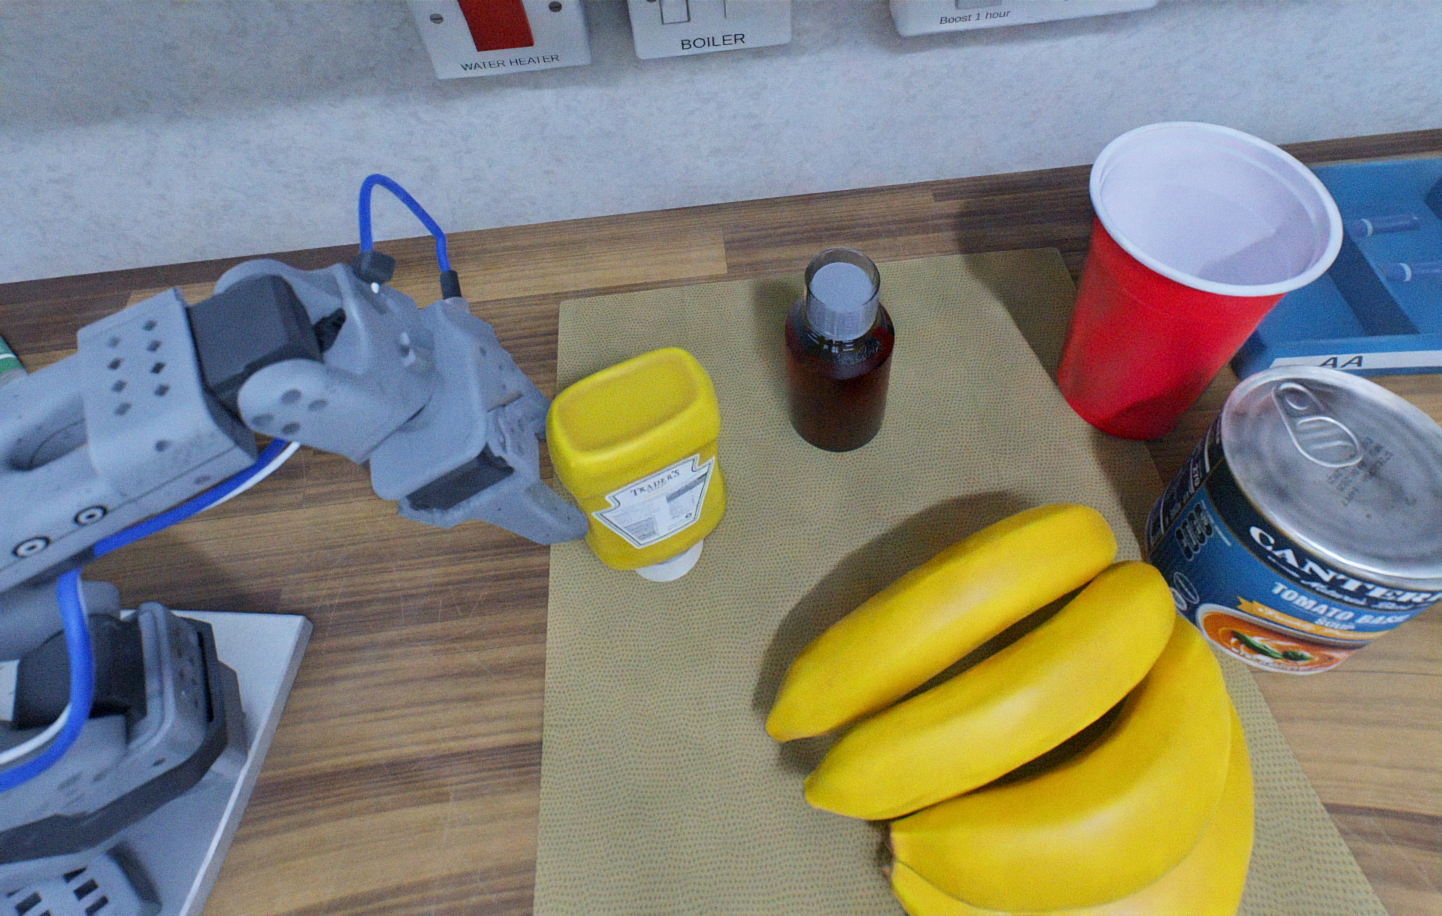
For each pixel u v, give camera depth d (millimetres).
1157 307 420
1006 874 348
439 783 429
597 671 453
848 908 391
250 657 457
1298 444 392
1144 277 413
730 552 486
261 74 532
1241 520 387
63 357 599
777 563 481
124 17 498
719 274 606
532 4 481
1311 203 422
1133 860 345
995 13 505
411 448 330
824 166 628
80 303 627
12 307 629
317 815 426
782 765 423
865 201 639
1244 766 393
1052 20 514
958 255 602
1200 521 415
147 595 495
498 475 337
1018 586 383
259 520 517
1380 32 581
